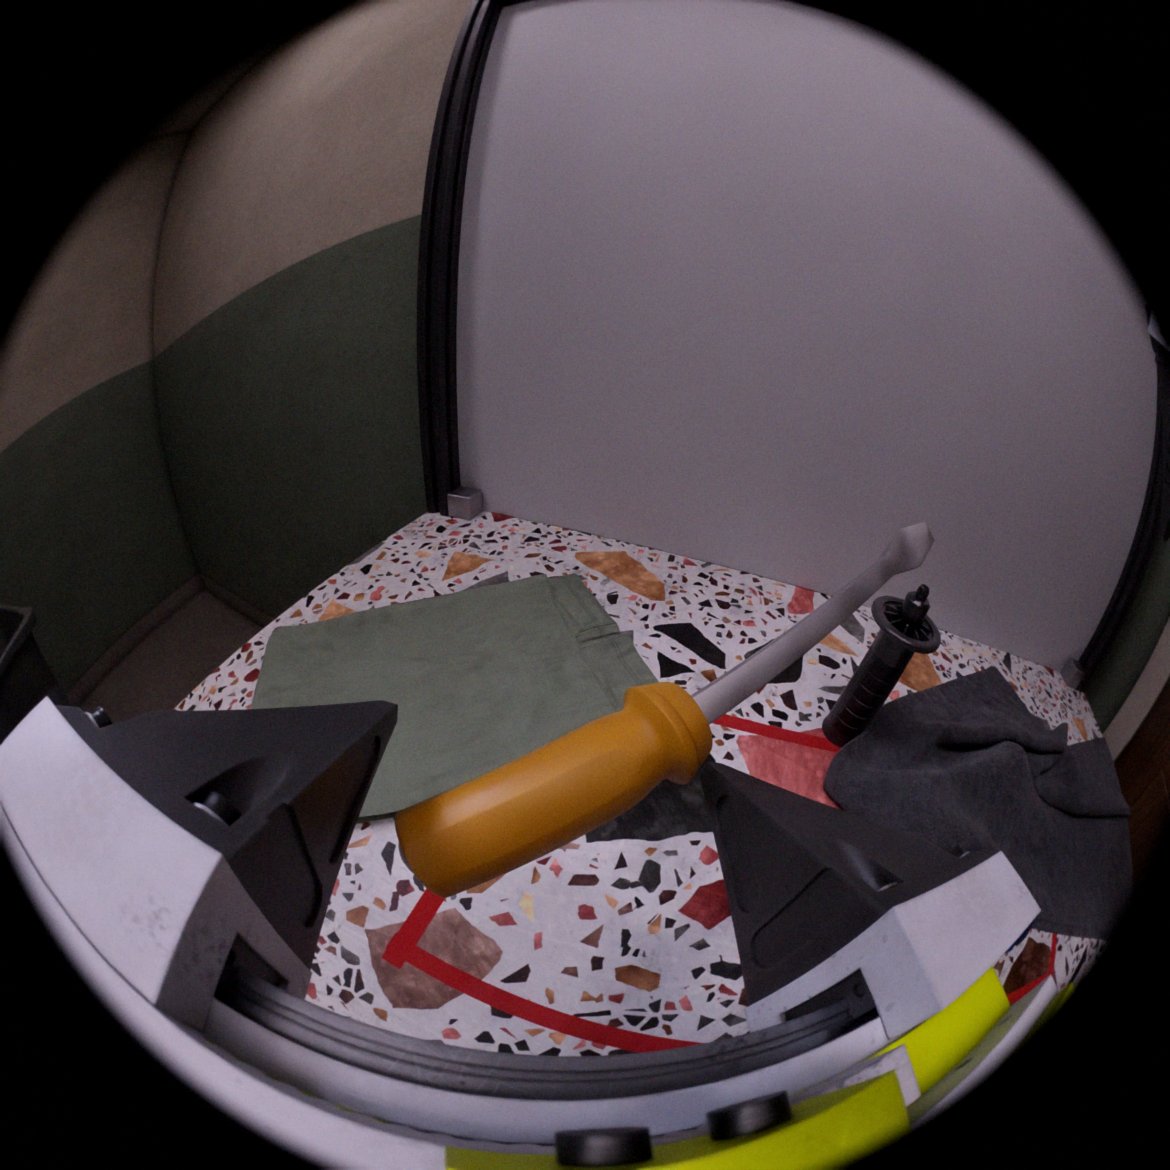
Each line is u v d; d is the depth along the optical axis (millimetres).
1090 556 251
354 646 349
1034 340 189
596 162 295
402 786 242
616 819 248
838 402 366
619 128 256
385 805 226
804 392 377
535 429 518
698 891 204
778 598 472
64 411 488
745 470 451
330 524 942
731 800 81
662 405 447
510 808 72
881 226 227
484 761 265
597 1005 142
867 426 365
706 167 264
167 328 789
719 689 96
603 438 494
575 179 316
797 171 228
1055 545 289
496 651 360
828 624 110
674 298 373
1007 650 391
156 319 783
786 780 271
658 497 509
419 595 434
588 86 216
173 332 789
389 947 156
